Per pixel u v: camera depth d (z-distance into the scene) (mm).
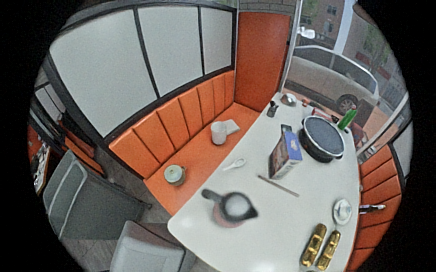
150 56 479
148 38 407
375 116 2373
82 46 179
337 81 1772
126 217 646
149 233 405
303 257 237
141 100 576
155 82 586
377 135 601
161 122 745
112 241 636
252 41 848
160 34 441
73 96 243
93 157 1254
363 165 702
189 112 899
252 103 1346
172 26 458
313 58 1914
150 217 931
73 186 361
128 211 680
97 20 162
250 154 613
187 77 774
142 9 278
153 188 751
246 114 1282
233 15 708
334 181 457
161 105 698
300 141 653
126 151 568
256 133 712
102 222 412
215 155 948
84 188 339
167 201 694
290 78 2595
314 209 384
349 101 1821
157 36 436
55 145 438
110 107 432
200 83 892
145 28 360
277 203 434
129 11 241
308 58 1989
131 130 565
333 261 176
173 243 403
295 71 2381
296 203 421
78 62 200
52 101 536
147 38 403
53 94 573
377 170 465
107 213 468
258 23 692
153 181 786
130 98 511
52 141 401
